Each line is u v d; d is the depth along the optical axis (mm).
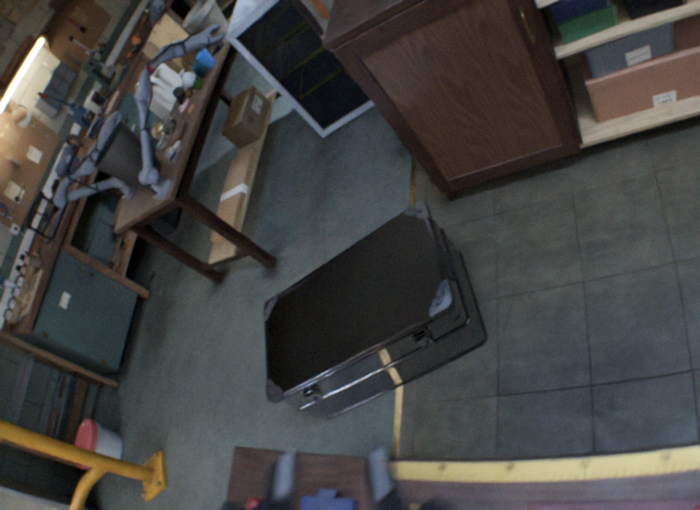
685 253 1267
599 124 1540
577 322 1427
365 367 1593
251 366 2341
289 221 2641
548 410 1373
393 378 1699
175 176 2036
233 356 2468
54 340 2741
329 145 2707
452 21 1222
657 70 1282
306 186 2678
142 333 3285
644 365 1232
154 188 2004
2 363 2813
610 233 1466
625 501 433
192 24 2387
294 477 221
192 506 2195
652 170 1441
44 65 3382
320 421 1923
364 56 1373
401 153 2289
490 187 1869
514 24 1193
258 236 2781
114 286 3215
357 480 661
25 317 2678
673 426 1108
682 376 1144
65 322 2834
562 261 1545
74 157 3170
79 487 2263
